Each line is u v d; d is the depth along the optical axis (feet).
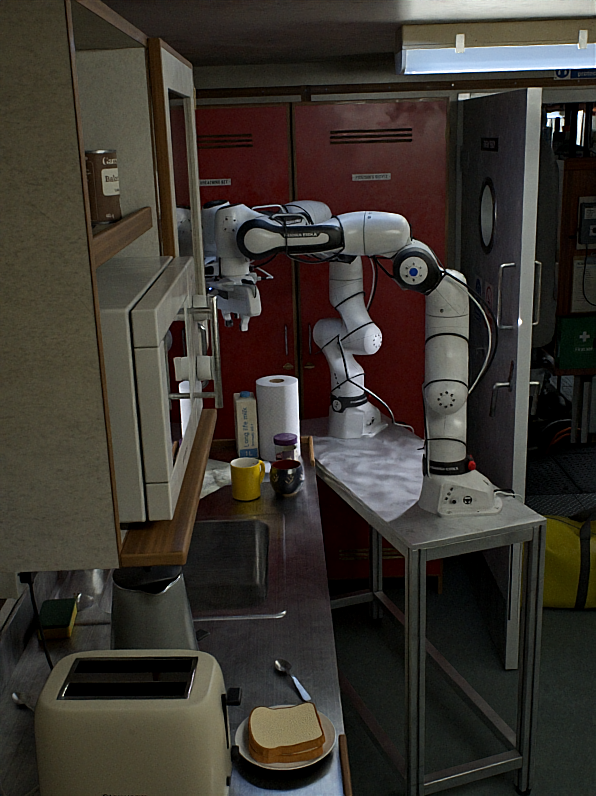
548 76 11.702
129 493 3.473
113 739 4.010
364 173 10.553
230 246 7.565
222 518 7.467
